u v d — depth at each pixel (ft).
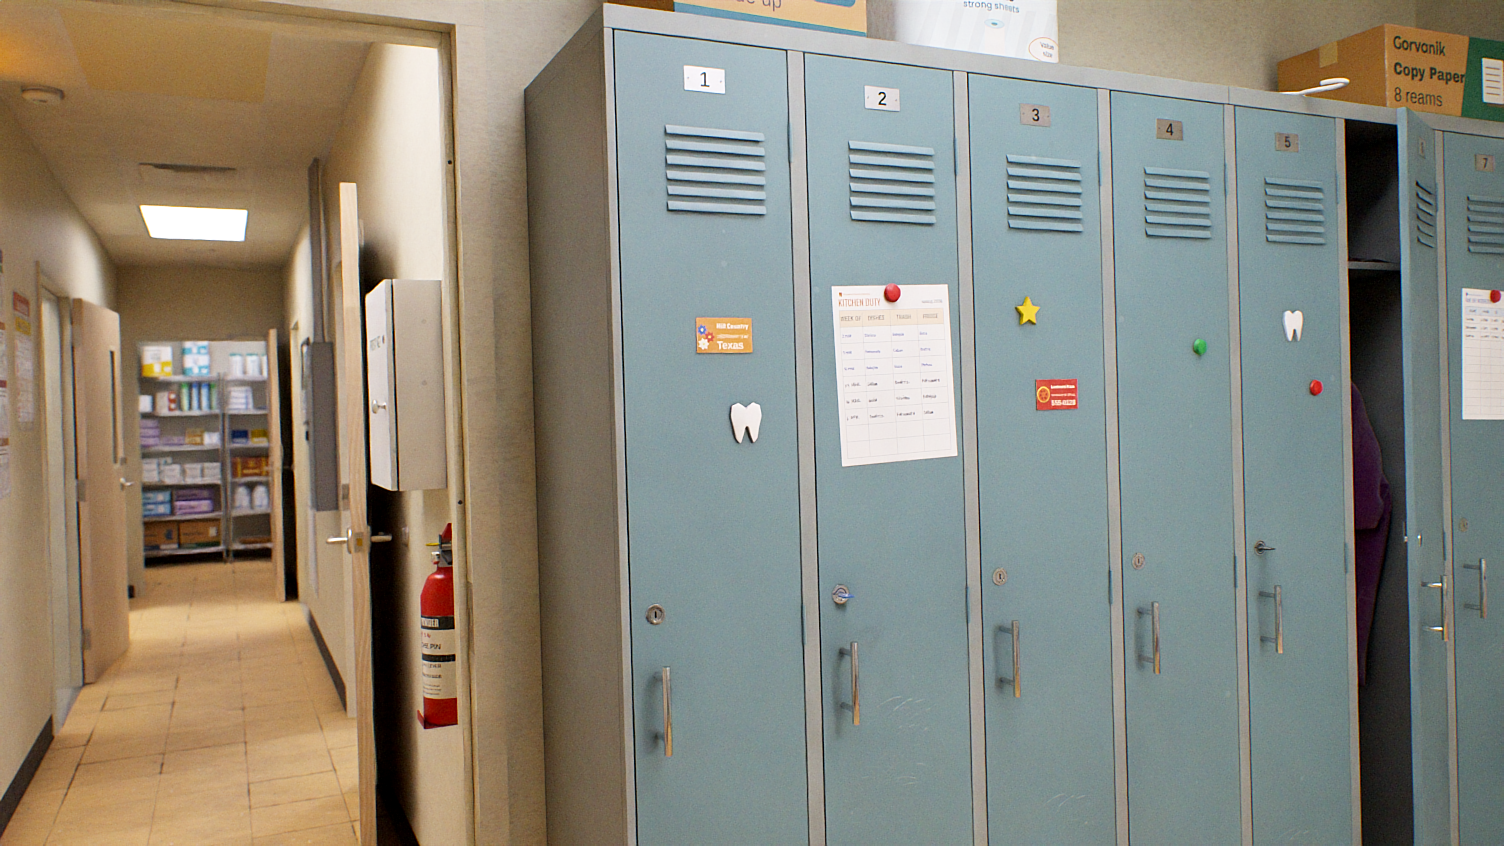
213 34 11.801
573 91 5.634
